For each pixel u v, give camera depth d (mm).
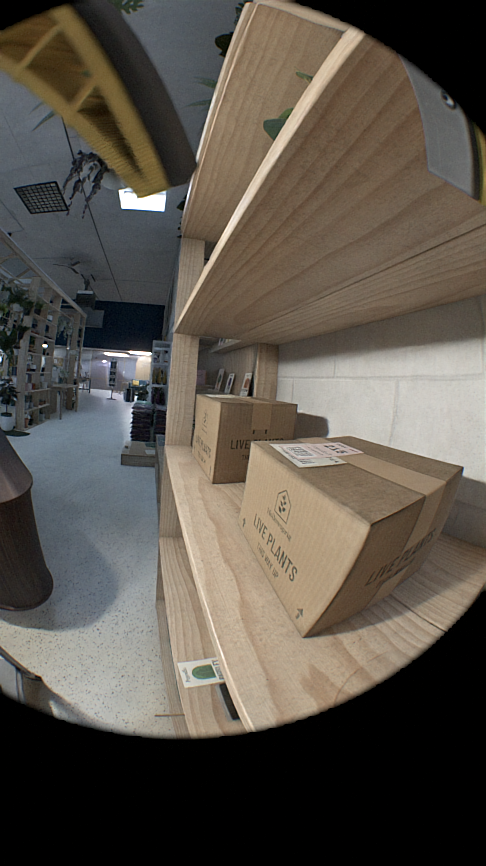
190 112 2280
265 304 419
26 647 242
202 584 184
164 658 358
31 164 3075
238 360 1230
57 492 1807
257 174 139
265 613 129
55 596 654
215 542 271
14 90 1064
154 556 1184
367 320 403
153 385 4638
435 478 111
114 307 13438
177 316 809
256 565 214
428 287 196
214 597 162
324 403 569
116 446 3554
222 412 490
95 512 1624
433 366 250
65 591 716
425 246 129
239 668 61
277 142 101
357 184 105
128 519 1606
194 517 341
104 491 2029
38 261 7918
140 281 10223
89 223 5718
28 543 557
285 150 98
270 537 211
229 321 577
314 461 222
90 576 892
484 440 115
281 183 131
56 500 1665
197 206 633
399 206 103
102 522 1499
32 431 3536
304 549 147
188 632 301
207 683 124
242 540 273
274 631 101
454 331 201
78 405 7132
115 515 1636
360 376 446
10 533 496
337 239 181
